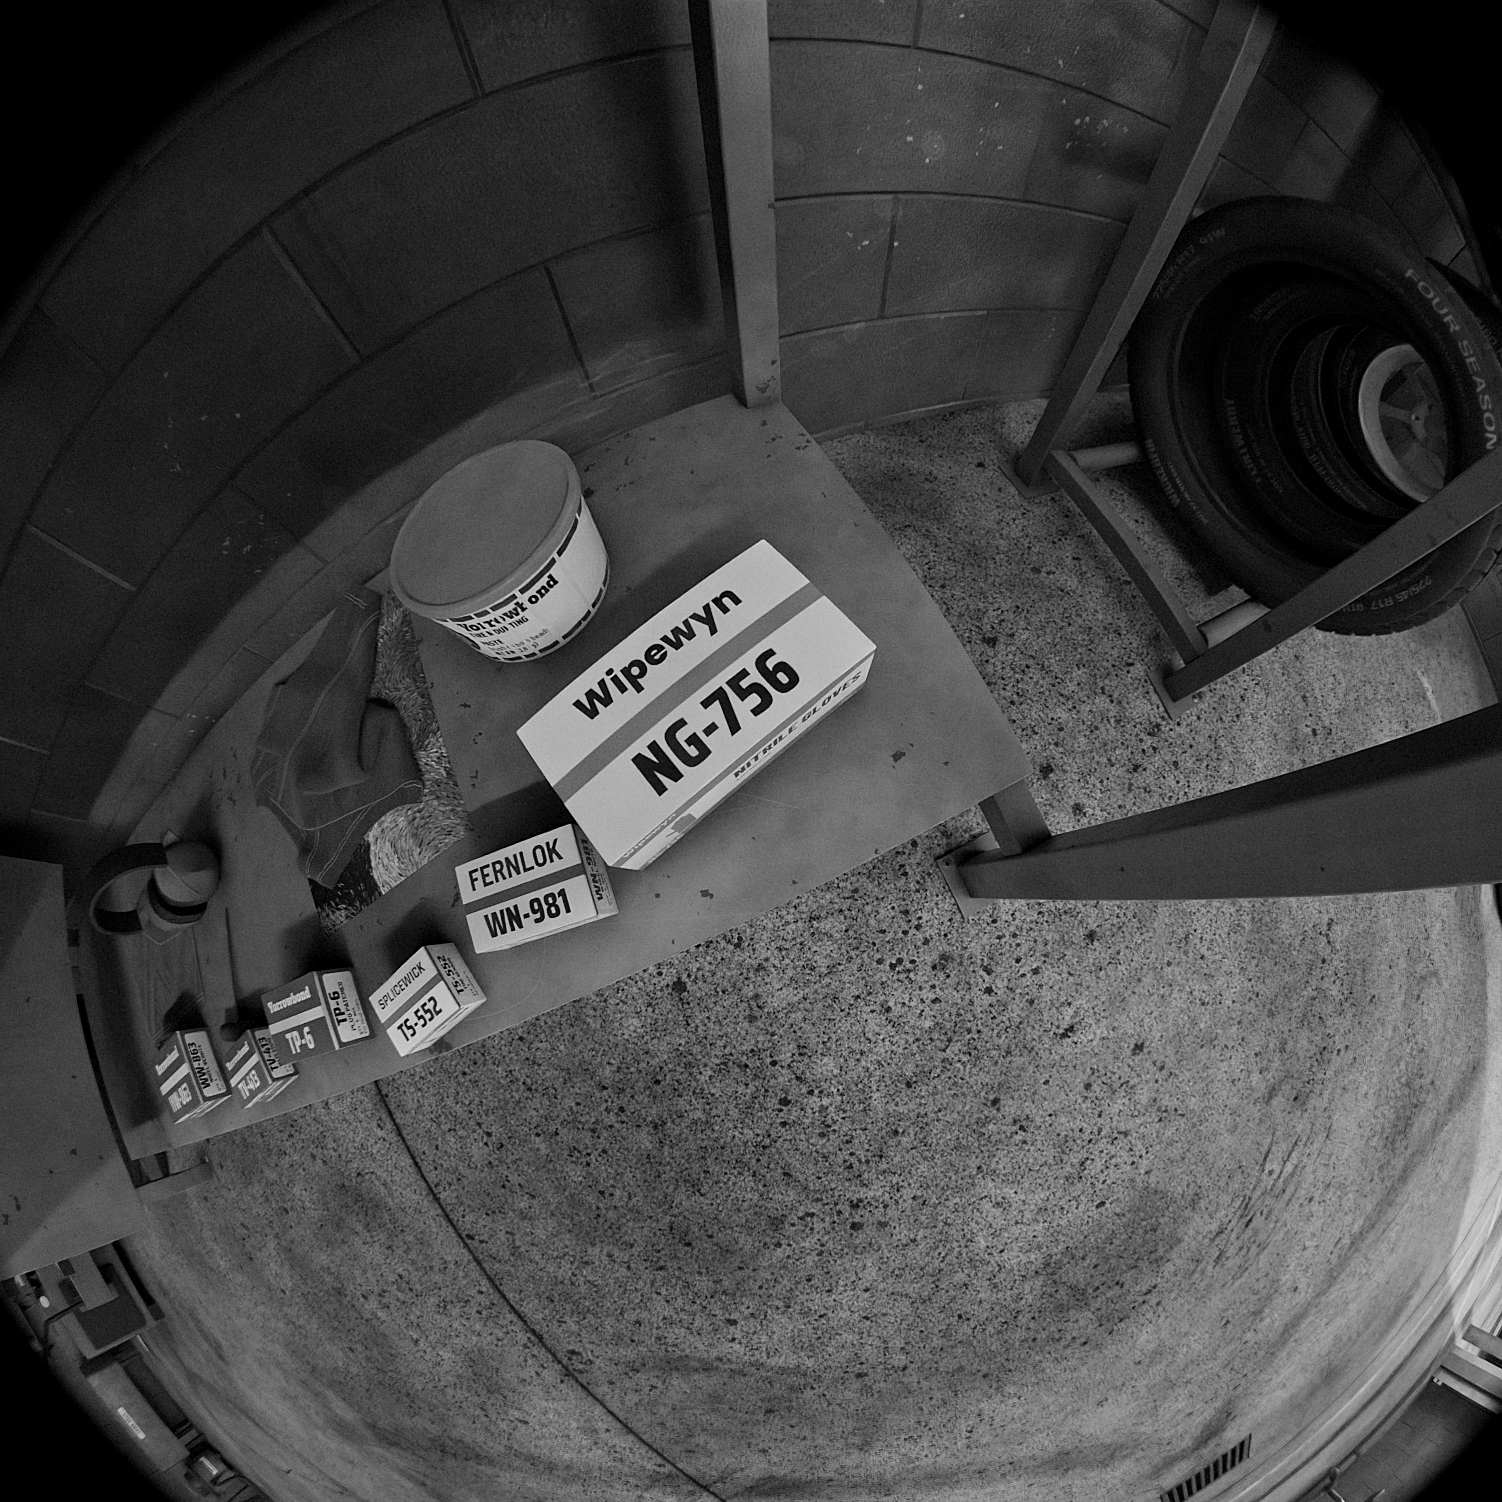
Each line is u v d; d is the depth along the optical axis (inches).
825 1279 20.31
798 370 21.66
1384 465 22.98
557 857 13.82
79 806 12.28
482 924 13.51
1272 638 16.53
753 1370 18.92
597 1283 20.09
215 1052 13.99
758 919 23.61
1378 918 22.60
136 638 10.85
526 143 5.67
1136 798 24.35
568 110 4.99
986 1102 21.98
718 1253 20.65
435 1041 14.62
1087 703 25.22
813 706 14.25
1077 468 23.78
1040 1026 22.56
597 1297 19.88
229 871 15.70
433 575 12.55
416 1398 16.34
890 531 26.96
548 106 4.54
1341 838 4.67
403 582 12.57
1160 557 26.97
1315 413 20.82
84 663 8.49
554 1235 20.65
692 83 5.25
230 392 7.12
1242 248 8.26
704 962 23.30
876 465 27.86
